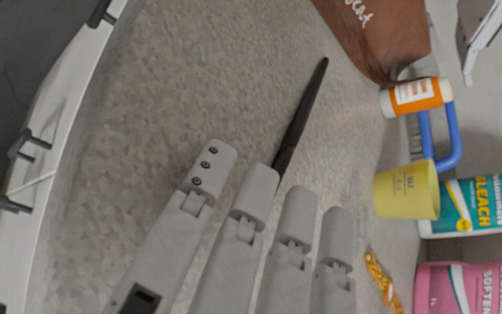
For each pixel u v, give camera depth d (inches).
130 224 4.21
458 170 20.56
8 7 30.17
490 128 19.74
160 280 2.97
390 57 16.27
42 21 33.93
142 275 2.91
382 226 12.23
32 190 11.93
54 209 4.00
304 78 8.82
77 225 3.63
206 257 5.16
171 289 2.96
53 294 3.22
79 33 21.39
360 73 12.99
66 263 3.42
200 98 5.63
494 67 20.69
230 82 6.33
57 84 18.25
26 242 9.92
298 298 3.60
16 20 31.11
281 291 3.57
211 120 5.76
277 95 7.58
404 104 13.84
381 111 14.54
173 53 5.28
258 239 4.07
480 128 20.30
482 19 11.42
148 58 4.86
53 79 21.55
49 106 17.05
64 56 22.41
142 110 4.65
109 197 4.04
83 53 15.19
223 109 6.05
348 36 12.34
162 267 3.10
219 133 5.87
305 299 3.63
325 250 4.63
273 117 7.30
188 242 3.51
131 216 4.25
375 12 14.20
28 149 17.61
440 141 21.54
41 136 15.07
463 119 21.47
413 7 14.40
